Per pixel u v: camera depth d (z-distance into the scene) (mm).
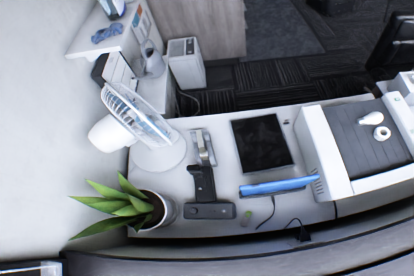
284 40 2238
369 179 508
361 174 550
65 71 549
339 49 2112
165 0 1416
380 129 617
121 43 568
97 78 668
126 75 875
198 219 573
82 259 305
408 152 573
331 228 590
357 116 685
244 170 721
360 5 2685
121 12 635
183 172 737
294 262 307
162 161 745
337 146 621
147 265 310
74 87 581
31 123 390
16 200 281
